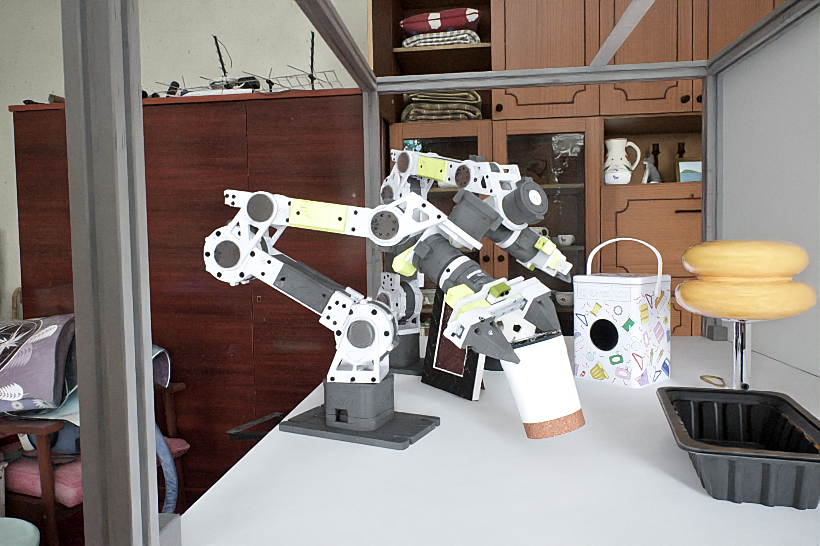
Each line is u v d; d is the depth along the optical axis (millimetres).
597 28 2357
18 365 1813
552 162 2515
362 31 2916
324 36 1212
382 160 2353
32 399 1813
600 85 2366
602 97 2367
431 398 1045
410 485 675
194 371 2470
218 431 2470
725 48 1451
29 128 2504
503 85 1627
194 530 579
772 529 559
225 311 2441
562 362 737
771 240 903
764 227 1352
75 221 449
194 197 2434
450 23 2516
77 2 441
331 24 1146
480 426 883
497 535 557
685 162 2553
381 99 2206
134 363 463
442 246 839
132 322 461
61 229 2501
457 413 951
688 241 2354
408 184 1225
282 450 797
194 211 2437
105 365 461
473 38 2547
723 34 2302
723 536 547
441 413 953
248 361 2439
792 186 1231
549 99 2392
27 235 2530
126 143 467
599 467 717
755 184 1392
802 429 684
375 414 845
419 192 1237
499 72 1625
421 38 2544
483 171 1014
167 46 3040
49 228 2510
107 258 447
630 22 1278
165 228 2456
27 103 2514
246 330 2434
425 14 2527
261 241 895
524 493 648
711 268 909
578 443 802
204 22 3010
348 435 823
